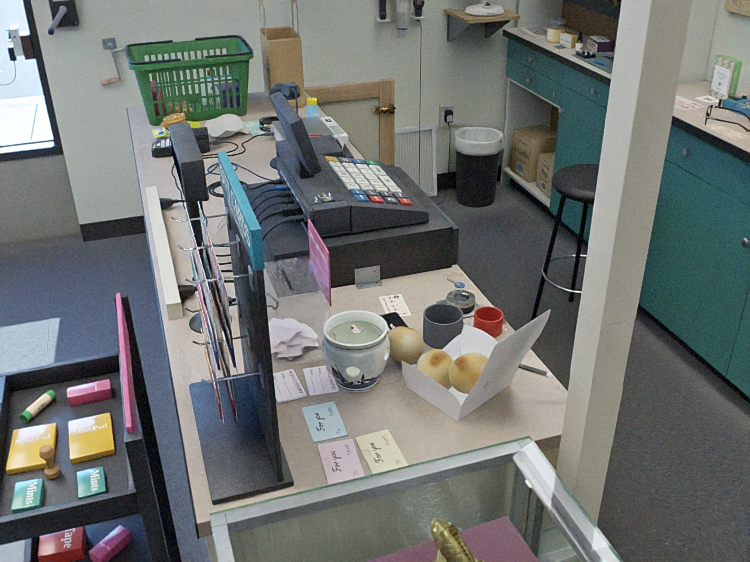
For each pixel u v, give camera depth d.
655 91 0.936
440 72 4.190
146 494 1.147
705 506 2.396
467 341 1.511
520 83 4.116
